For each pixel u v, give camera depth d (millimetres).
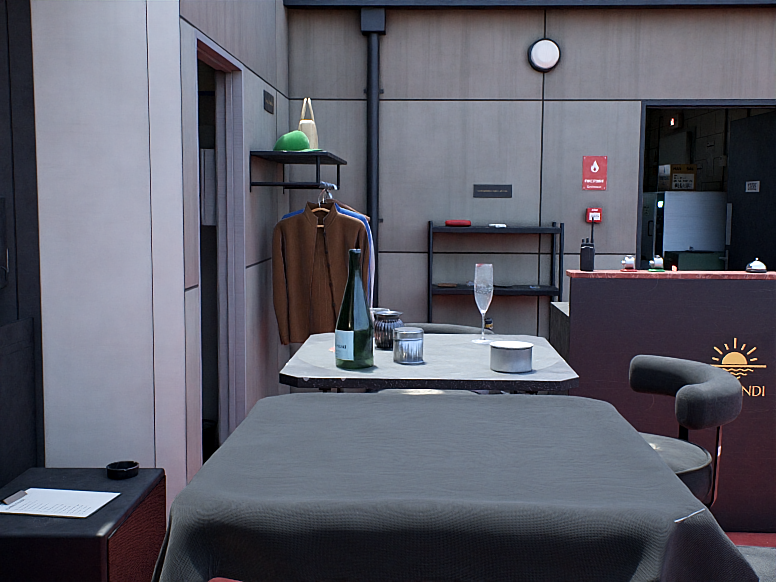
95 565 2478
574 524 1142
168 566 1142
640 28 5536
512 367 2128
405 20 5571
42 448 3286
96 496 2768
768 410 3890
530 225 5666
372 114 5535
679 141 8442
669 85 5562
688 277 3847
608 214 5646
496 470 1355
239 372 4318
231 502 1176
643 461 1388
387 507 1165
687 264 6842
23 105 3172
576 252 5673
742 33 5522
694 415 2113
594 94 5580
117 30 3142
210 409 4739
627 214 5642
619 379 3896
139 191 3192
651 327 3871
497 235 5678
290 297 4528
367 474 1330
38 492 2806
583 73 5570
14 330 3084
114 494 2787
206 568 1153
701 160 8010
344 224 4499
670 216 7257
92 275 3225
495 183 5648
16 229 3214
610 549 1132
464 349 2464
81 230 3211
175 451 3272
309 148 4619
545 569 1139
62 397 3269
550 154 5621
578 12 5537
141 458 3282
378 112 5555
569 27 5547
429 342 2582
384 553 1144
